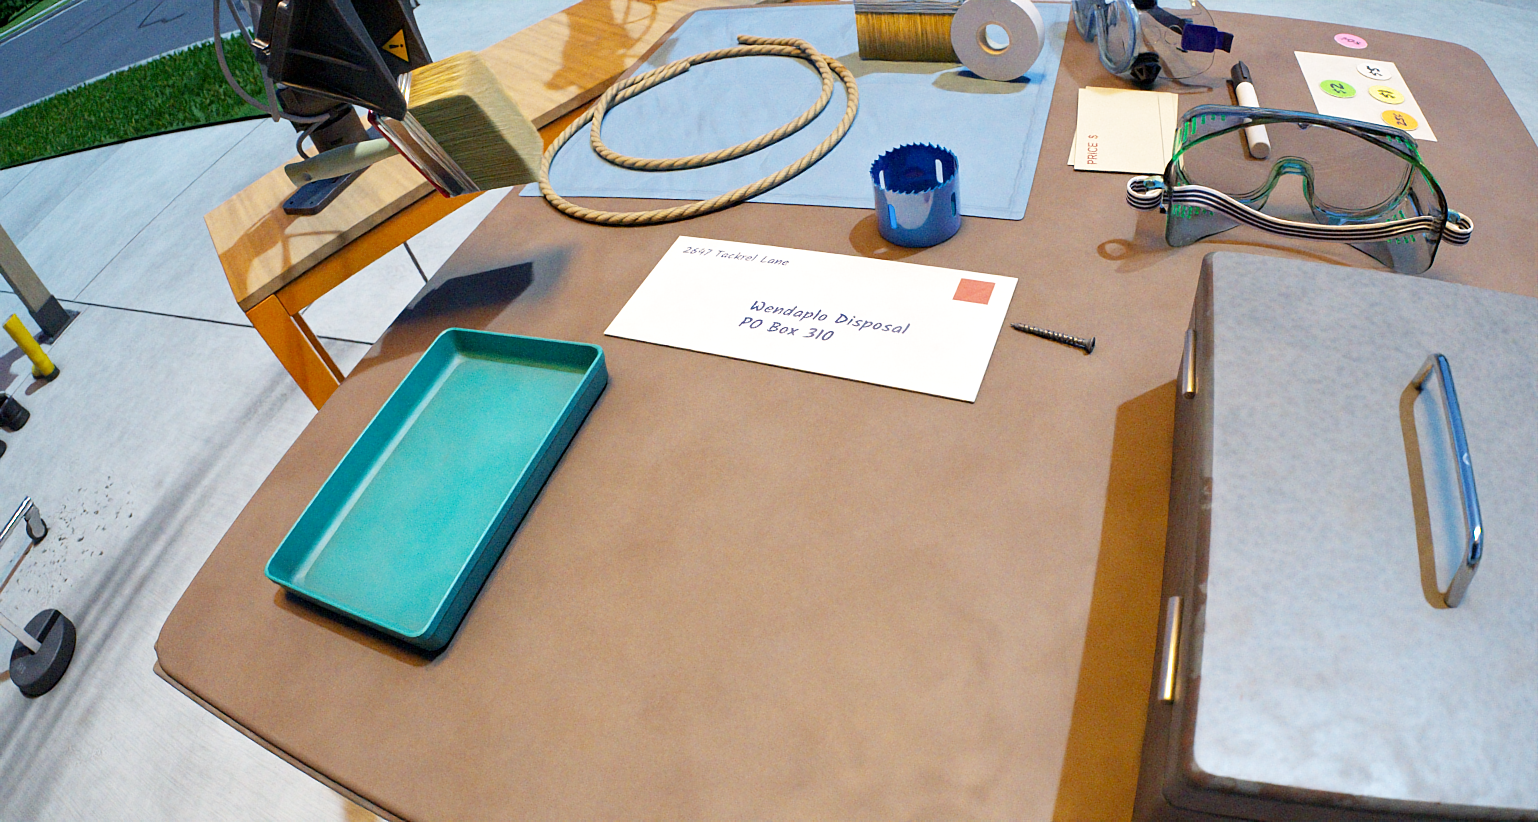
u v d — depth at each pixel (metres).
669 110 0.731
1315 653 0.227
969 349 0.460
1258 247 0.479
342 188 0.867
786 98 0.706
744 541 0.402
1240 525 0.263
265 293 0.773
